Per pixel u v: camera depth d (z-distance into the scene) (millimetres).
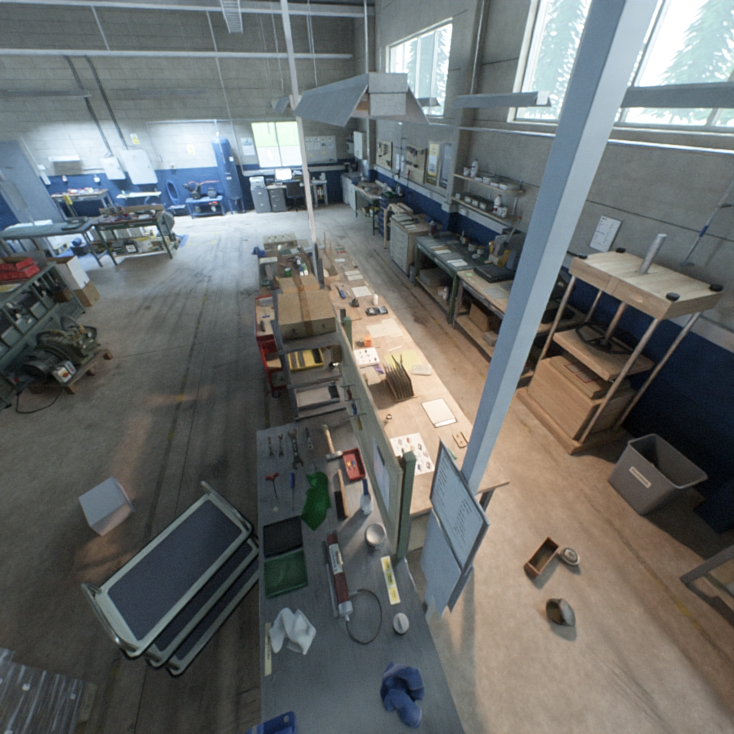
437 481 980
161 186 9465
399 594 1491
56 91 7146
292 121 9542
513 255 4038
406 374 2497
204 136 9081
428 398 2477
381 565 1586
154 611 1623
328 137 9949
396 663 1307
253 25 8088
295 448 2123
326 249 4855
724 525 2432
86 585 1553
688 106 1849
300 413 2403
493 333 4160
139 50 7781
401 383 2435
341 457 2075
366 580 1537
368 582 1530
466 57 4227
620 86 326
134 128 8564
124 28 7513
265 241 7594
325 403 2453
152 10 7477
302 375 2236
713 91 1776
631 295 2280
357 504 1829
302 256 4848
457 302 4499
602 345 2808
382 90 897
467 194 4937
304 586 1522
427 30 5490
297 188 9771
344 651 1338
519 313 491
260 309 3564
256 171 9879
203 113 8789
